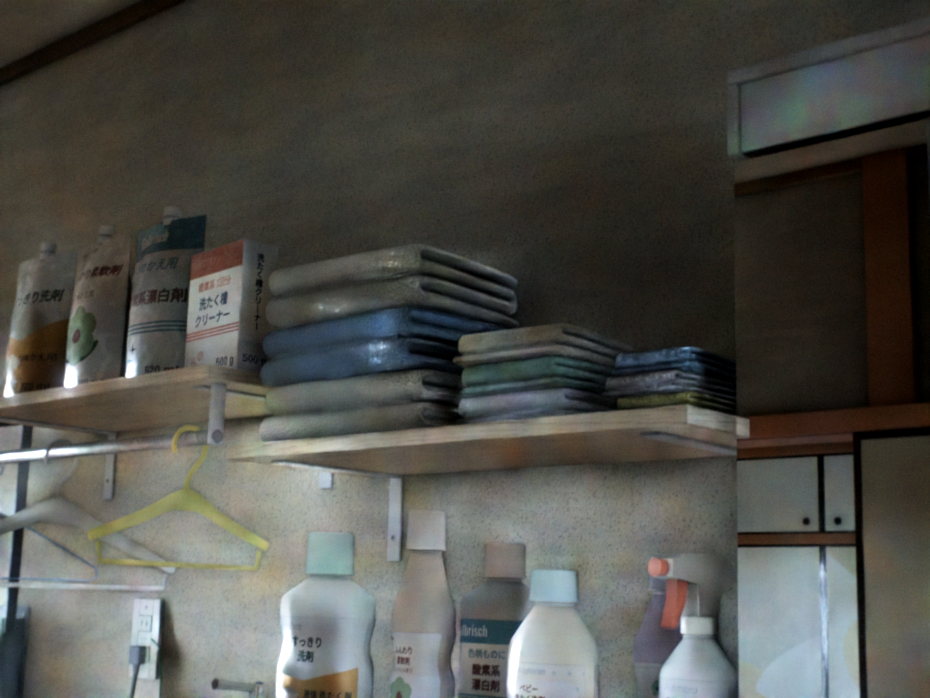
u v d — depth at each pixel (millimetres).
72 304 1950
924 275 1077
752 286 1184
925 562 1040
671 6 1525
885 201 1110
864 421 1092
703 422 1163
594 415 1211
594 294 1535
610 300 1518
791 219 1168
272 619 1826
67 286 2014
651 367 1220
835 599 1085
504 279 1551
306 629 1541
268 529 1861
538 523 1538
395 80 1828
